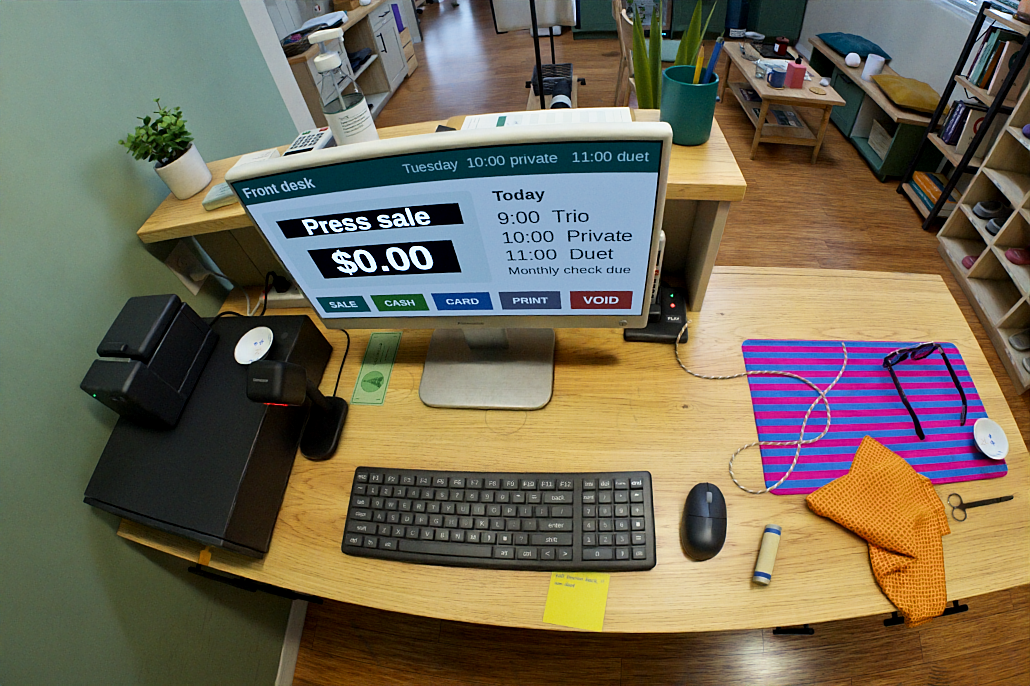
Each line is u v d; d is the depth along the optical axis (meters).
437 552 0.550
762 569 0.489
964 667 0.829
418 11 5.269
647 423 0.654
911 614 0.425
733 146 2.418
